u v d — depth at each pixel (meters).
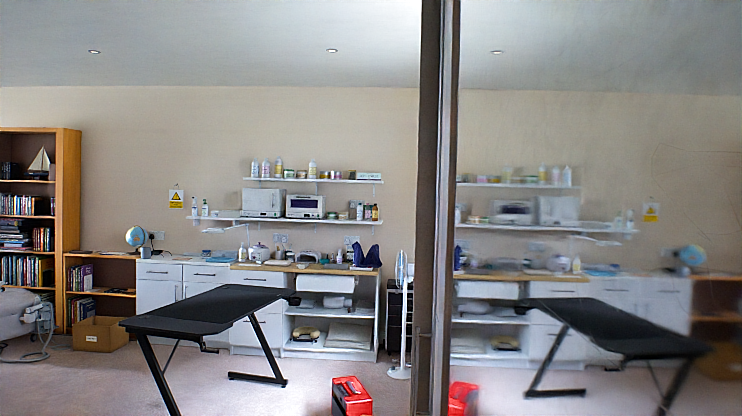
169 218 4.803
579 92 0.142
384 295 4.681
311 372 3.900
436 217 1.183
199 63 3.851
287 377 3.780
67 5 2.580
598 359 0.122
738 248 0.071
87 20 2.829
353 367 4.038
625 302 0.108
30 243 4.778
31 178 4.720
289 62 3.772
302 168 4.701
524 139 0.207
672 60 0.091
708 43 0.080
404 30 2.932
